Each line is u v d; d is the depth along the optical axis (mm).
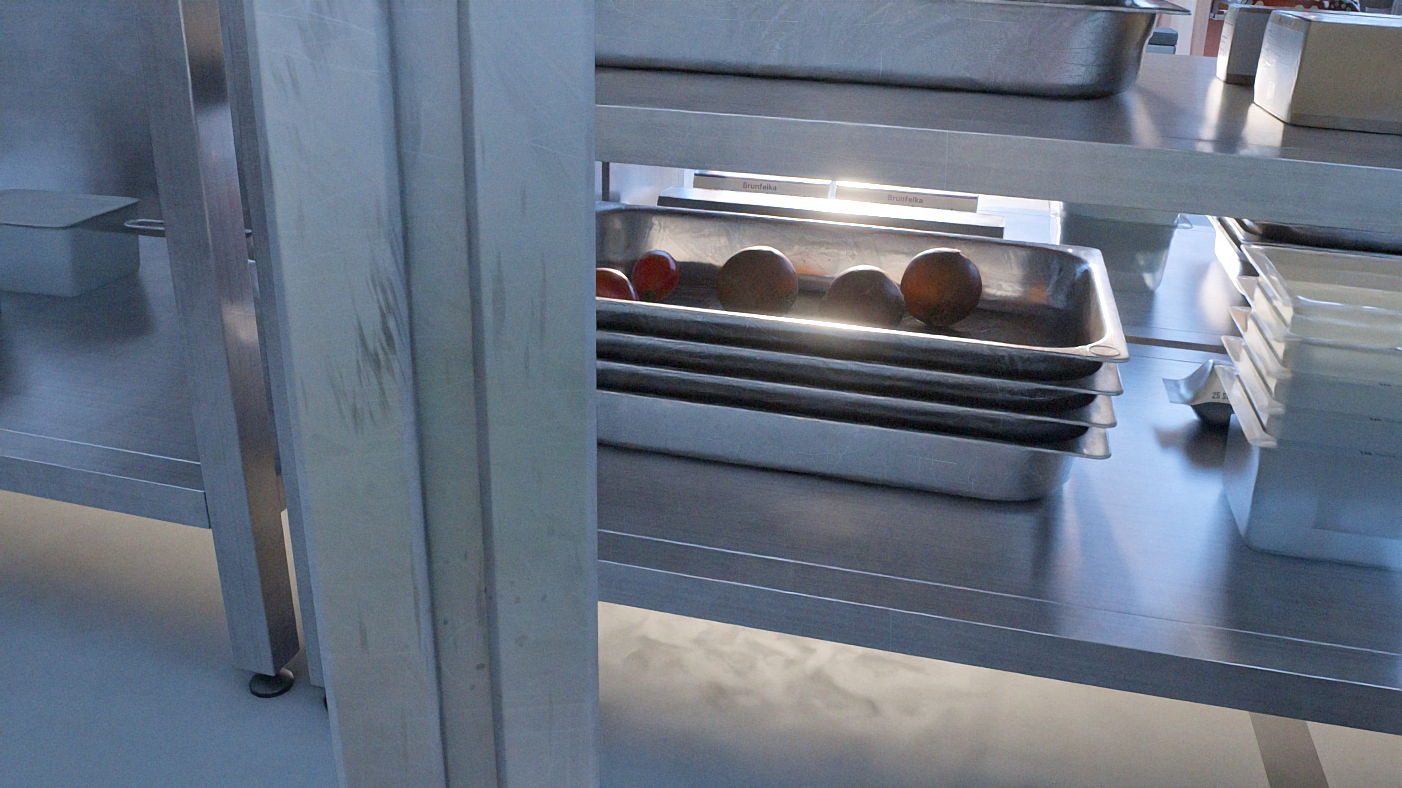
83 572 1110
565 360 146
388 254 137
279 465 916
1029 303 1099
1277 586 789
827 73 799
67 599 1065
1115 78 763
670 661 1012
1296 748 919
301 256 135
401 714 163
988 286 1111
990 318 1078
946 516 872
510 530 154
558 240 140
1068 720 949
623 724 929
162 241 1529
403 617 157
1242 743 925
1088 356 804
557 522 155
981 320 1072
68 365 1102
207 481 865
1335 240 1342
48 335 1178
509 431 149
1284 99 712
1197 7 5400
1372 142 653
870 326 939
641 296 1075
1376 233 1313
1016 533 850
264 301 788
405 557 153
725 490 901
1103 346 826
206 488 868
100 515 1217
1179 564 814
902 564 804
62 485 909
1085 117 694
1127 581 790
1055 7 735
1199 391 1027
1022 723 944
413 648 159
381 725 163
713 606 786
